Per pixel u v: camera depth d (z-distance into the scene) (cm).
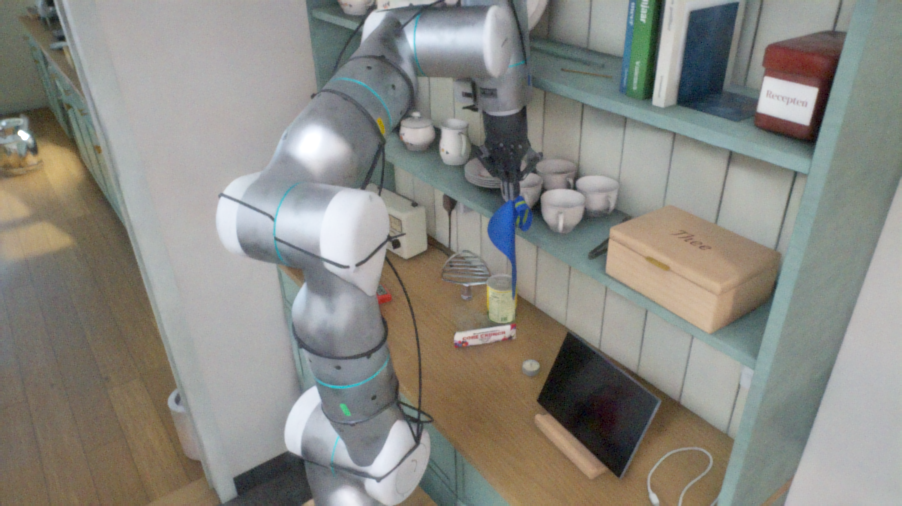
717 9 90.0
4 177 477.6
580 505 113.7
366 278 71.8
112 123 155.1
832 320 95.7
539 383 141.2
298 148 75.9
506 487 117.3
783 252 104.8
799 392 100.2
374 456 88.2
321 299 73.1
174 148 166.6
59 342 304.0
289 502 223.5
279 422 224.8
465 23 89.1
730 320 97.2
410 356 150.0
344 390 79.8
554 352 150.3
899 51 71.9
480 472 122.8
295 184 72.1
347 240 67.1
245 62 168.6
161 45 155.2
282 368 216.1
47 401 269.4
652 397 113.1
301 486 229.3
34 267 364.2
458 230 185.2
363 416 83.1
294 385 222.1
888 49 70.0
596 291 145.0
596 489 116.6
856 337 101.4
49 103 584.0
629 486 117.1
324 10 166.5
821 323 93.2
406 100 88.0
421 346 153.1
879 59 69.6
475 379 142.7
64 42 443.6
